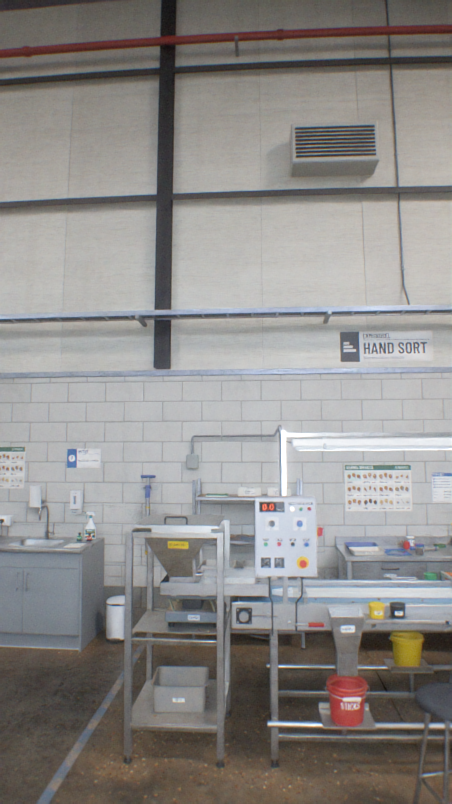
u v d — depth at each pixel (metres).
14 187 5.701
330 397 5.201
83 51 5.838
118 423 5.322
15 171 5.723
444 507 5.006
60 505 5.268
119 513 5.217
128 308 5.450
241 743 3.013
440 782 2.600
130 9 5.860
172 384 5.328
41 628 4.488
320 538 5.056
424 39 5.567
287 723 2.684
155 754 2.894
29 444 5.362
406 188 5.286
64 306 5.502
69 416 5.365
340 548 4.824
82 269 5.535
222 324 5.361
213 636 4.872
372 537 4.983
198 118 5.640
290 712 3.389
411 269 5.289
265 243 5.426
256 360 5.294
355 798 2.492
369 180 5.426
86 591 4.628
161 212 5.428
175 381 5.331
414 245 5.315
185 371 5.320
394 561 4.412
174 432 5.272
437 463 5.057
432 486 5.033
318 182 5.462
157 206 5.439
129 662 2.866
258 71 5.656
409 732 3.107
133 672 4.037
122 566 5.158
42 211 5.644
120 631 4.708
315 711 3.399
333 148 5.177
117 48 5.603
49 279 5.548
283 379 5.255
